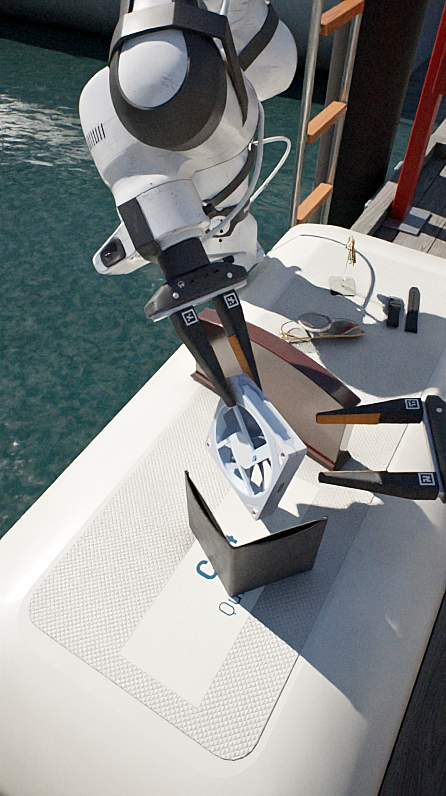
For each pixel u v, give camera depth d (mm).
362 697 576
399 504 708
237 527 680
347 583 636
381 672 600
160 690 560
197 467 739
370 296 980
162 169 546
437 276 1019
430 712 1093
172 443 766
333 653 588
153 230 547
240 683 564
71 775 529
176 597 622
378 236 2214
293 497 708
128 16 433
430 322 934
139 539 670
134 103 442
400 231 2238
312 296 981
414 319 934
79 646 588
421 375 852
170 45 422
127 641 591
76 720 547
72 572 642
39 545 671
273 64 782
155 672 570
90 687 563
